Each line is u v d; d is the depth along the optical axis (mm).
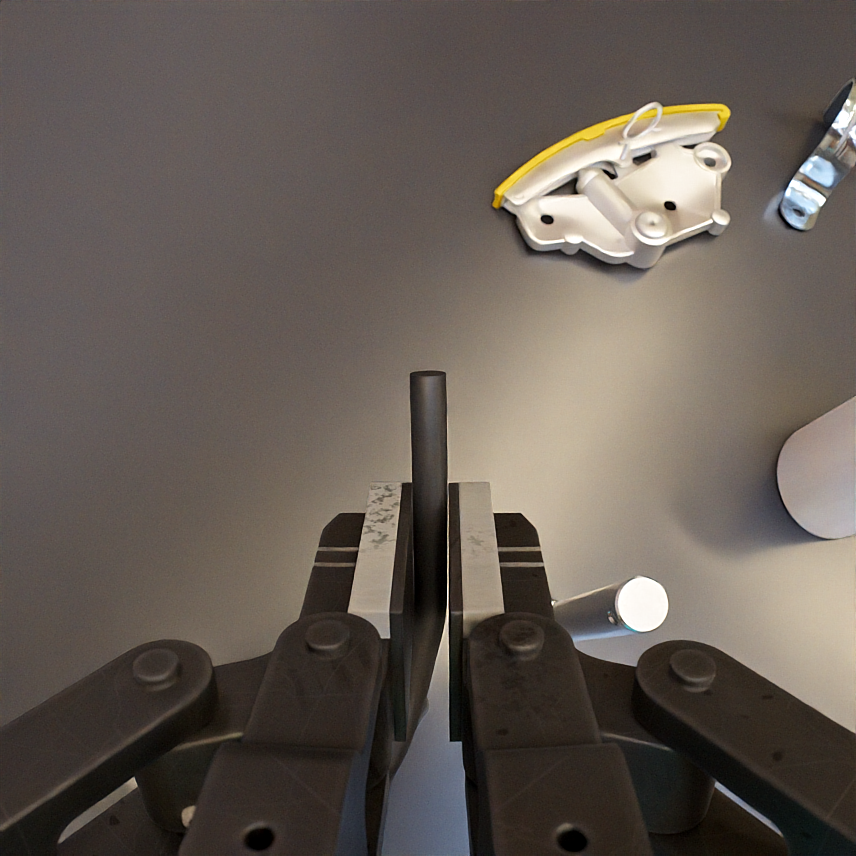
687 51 316
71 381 244
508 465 251
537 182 274
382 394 254
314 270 265
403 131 286
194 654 82
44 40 286
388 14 304
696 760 72
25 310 250
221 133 278
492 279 271
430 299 266
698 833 81
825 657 242
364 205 275
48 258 257
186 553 232
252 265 263
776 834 80
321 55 294
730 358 271
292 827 56
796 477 245
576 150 281
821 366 275
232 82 286
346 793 60
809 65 323
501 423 255
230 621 227
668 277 279
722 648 240
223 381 250
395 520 111
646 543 248
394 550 104
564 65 305
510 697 76
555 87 301
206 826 55
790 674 239
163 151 274
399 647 93
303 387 252
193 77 285
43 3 292
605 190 272
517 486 249
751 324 277
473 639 85
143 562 230
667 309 274
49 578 225
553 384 261
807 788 63
